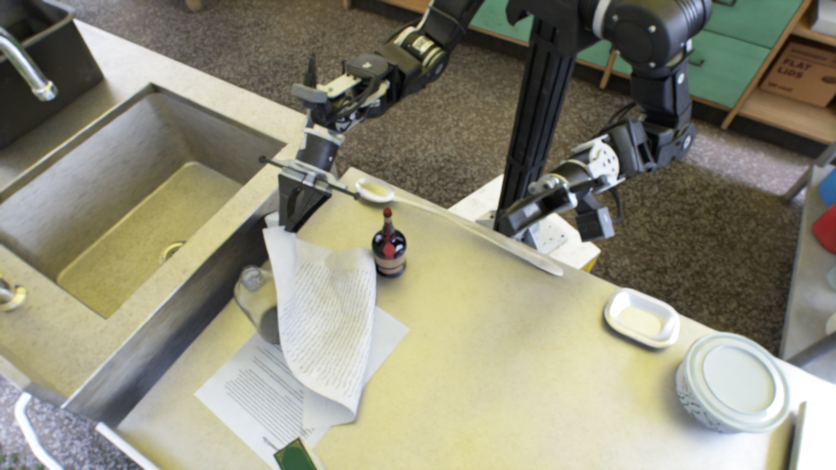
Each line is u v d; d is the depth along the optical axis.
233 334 0.814
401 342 0.803
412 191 2.008
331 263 0.886
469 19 0.810
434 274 0.877
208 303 0.842
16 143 0.946
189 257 0.785
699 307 1.686
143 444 0.714
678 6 0.591
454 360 0.784
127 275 1.045
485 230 0.931
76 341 0.703
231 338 0.810
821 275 1.504
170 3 2.890
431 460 0.698
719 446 0.702
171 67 1.079
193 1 2.778
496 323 0.820
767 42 1.819
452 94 2.360
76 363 0.683
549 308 0.835
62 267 1.047
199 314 0.833
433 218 0.950
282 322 0.703
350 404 0.704
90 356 0.689
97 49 1.125
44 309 0.733
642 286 1.737
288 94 2.378
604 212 0.654
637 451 0.700
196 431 0.724
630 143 0.698
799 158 2.091
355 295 0.817
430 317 0.828
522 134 0.949
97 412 0.715
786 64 2.024
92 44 1.138
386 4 2.699
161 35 2.695
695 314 1.671
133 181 1.117
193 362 0.787
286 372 0.775
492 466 0.692
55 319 0.724
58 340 0.704
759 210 1.928
